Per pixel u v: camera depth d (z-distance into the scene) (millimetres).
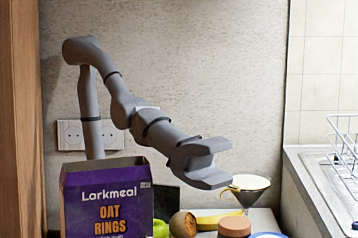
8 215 1610
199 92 2212
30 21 1865
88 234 1809
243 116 2243
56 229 2305
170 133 1811
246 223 1934
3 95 1534
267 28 2172
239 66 2198
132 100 1923
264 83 2218
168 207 2189
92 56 1975
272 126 2258
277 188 2317
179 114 2227
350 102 2243
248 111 2239
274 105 2240
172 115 2227
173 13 2140
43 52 2146
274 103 2238
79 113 2205
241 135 2259
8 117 1548
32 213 1859
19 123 1620
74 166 1820
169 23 2148
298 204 2088
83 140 2220
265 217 2250
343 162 2119
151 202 1828
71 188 1765
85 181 1771
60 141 2216
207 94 2216
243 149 2273
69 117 2206
